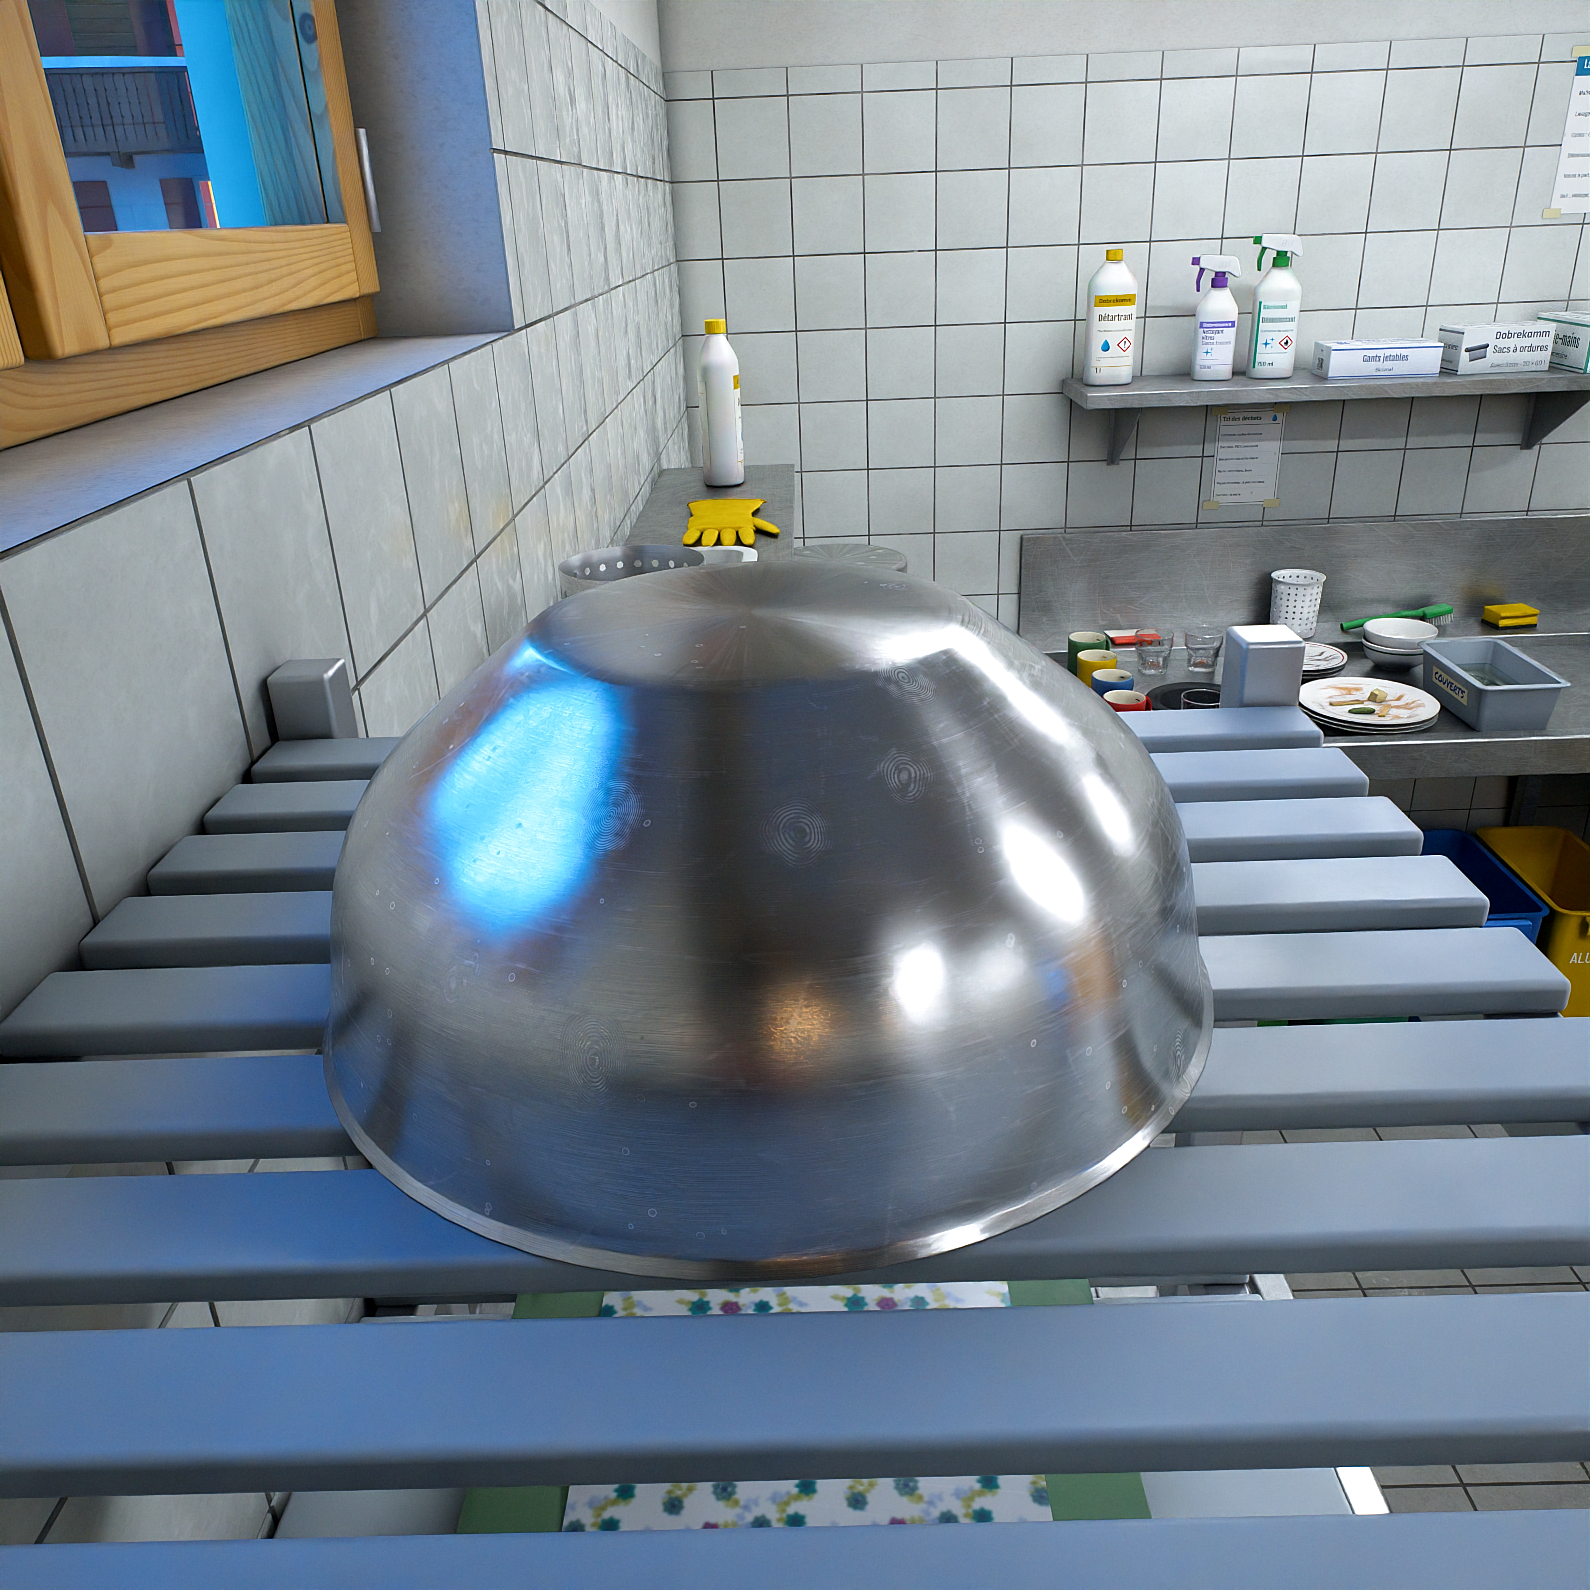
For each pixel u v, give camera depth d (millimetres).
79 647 473
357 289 1085
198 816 558
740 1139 292
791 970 289
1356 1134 2763
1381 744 2384
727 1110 290
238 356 900
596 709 325
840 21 2566
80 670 473
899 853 302
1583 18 2559
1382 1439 258
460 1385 275
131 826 504
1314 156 2660
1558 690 2426
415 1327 290
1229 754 567
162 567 535
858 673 327
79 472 574
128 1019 408
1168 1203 317
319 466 709
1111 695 2492
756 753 311
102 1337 291
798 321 2792
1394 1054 367
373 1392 274
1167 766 557
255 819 549
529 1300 678
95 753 481
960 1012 296
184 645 551
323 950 454
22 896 434
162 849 527
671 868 298
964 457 2909
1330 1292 2372
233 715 595
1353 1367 271
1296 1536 237
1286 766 553
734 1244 299
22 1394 277
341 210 1067
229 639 593
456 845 322
